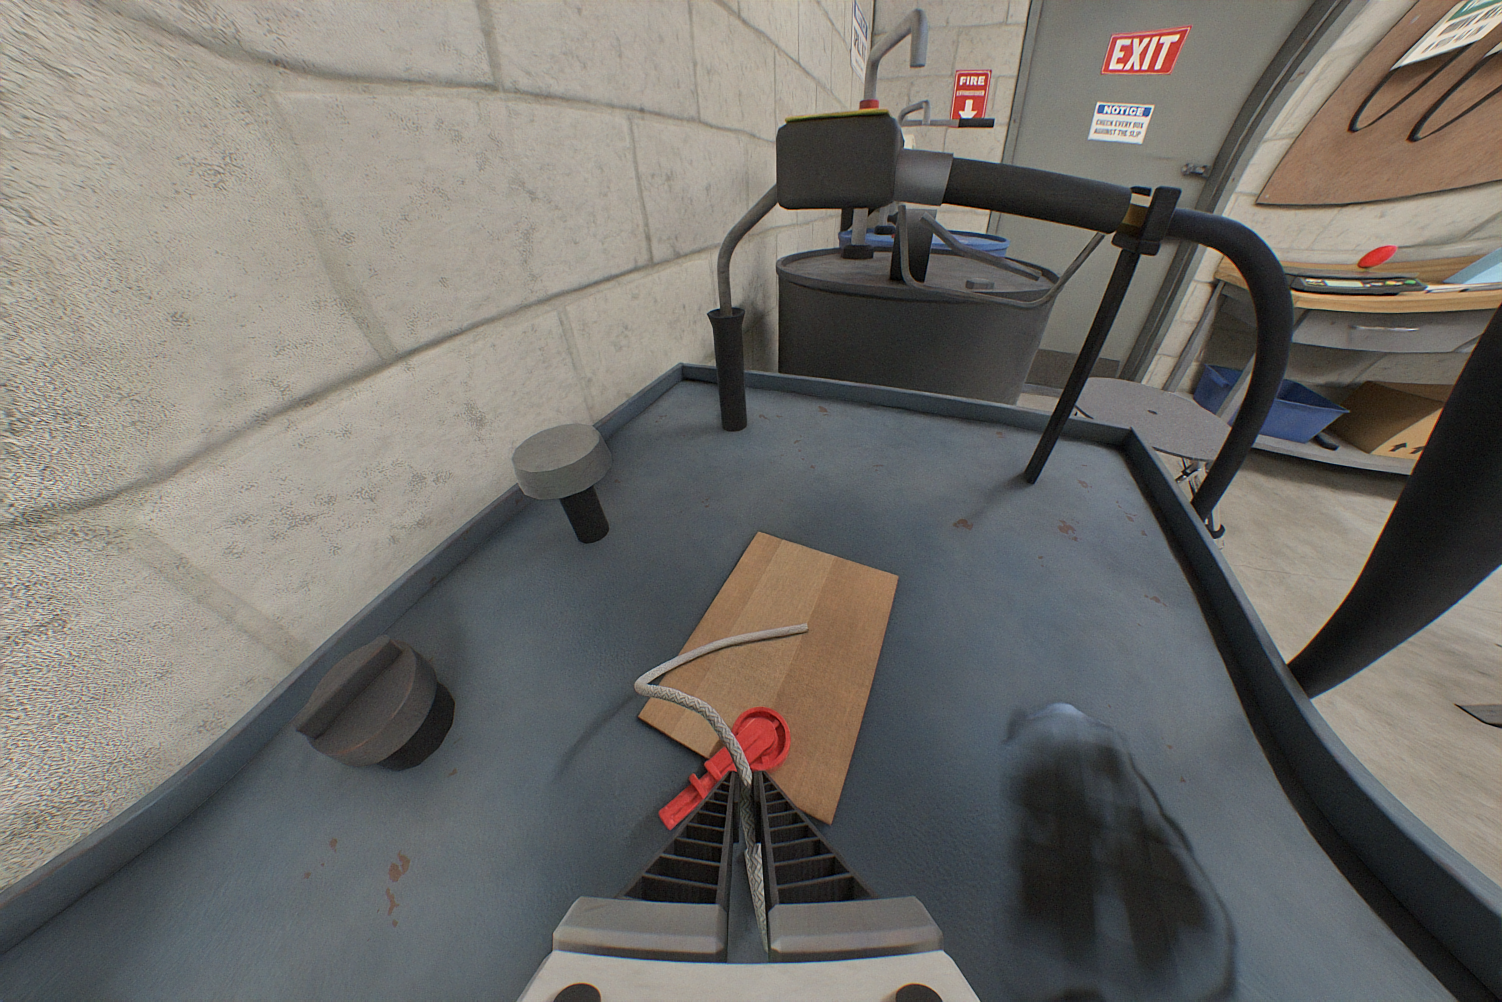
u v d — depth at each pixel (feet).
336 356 0.825
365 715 0.587
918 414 1.650
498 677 0.824
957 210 6.081
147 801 0.524
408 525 1.083
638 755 0.696
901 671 0.795
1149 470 1.194
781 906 0.197
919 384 2.047
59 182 0.442
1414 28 3.225
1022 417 1.500
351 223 0.773
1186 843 0.485
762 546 1.085
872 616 0.890
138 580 0.555
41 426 0.458
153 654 0.582
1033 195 0.789
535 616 0.952
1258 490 4.786
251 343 0.661
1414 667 2.705
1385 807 0.440
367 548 0.982
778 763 0.631
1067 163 5.332
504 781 0.658
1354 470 4.969
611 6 1.206
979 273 2.294
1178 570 0.917
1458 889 0.397
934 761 0.654
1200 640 0.757
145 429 0.538
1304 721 0.533
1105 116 4.732
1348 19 3.288
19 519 0.459
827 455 1.440
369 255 0.830
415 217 0.901
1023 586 0.934
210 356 0.602
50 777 0.519
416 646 0.887
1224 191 4.296
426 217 0.926
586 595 0.998
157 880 0.500
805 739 0.693
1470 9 3.077
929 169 0.840
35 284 0.440
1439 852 0.412
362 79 0.692
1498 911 0.385
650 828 0.601
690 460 1.465
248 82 0.550
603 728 0.736
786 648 0.842
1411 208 3.743
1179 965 0.392
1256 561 3.816
